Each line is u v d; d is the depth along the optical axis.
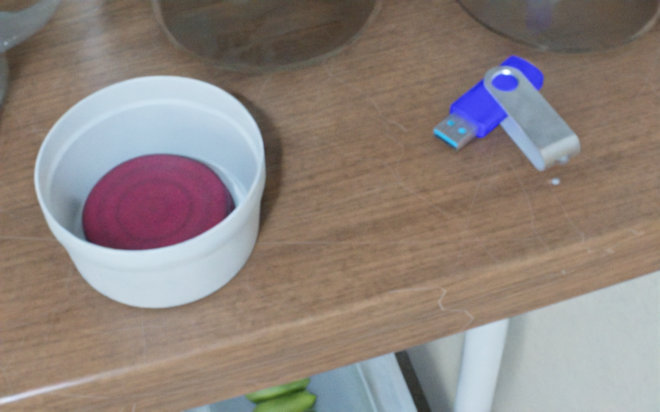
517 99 0.439
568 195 0.422
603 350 0.764
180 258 0.366
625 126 0.443
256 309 0.395
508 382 1.013
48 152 0.394
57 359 0.383
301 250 0.410
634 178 0.427
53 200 0.395
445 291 0.402
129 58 0.473
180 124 0.423
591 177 0.428
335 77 0.463
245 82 0.462
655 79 0.459
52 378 0.379
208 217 0.403
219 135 0.419
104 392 0.385
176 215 0.404
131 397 0.393
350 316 0.396
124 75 0.467
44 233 0.417
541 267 0.411
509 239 0.411
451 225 0.415
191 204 0.407
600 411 0.797
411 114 0.449
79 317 0.394
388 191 0.426
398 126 0.445
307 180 0.430
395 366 1.246
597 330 0.766
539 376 0.919
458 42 0.474
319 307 0.395
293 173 0.432
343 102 0.454
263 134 0.444
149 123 0.423
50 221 0.372
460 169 0.431
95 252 0.364
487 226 0.415
